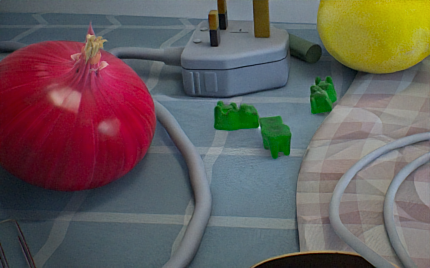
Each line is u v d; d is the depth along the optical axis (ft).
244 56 1.164
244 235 0.864
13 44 1.369
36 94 0.873
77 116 0.874
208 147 1.049
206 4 1.700
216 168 0.998
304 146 1.045
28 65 0.905
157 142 1.065
